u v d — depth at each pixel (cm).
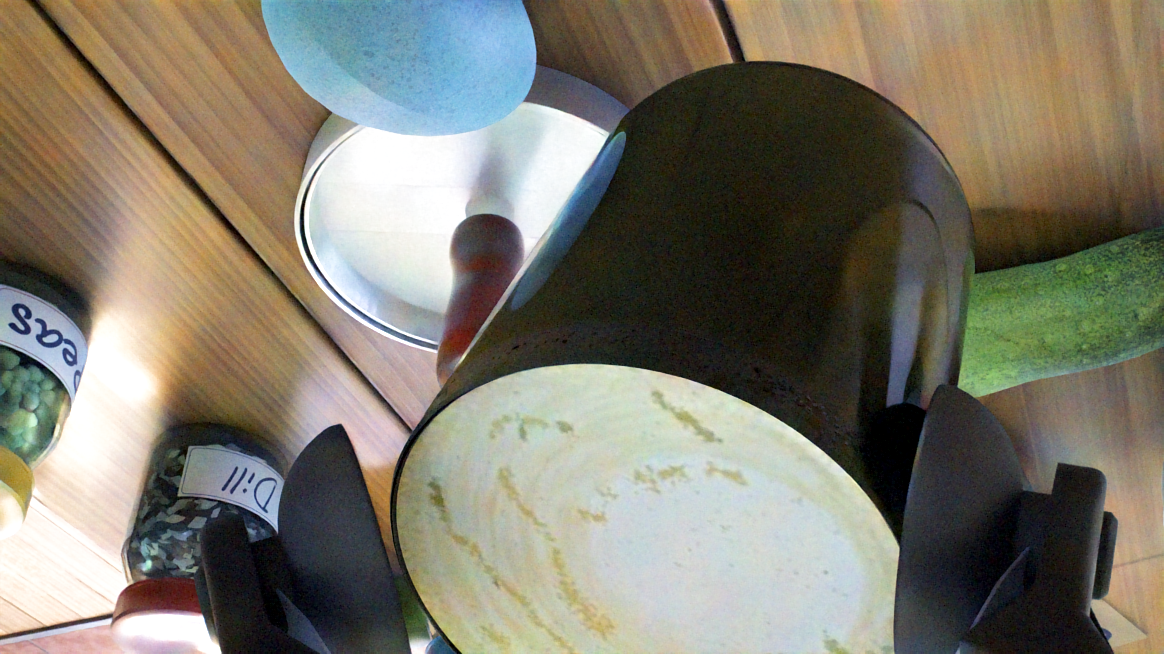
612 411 17.8
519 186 43.3
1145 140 42.0
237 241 46.5
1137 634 68.5
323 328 50.2
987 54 39.5
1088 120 41.5
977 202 44.3
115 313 49.6
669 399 17.4
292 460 57.2
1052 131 41.8
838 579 18.2
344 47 32.3
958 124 41.6
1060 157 42.7
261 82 40.7
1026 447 55.6
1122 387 52.2
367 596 17.5
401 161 42.5
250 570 17.6
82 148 43.0
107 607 229.5
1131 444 55.3
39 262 47.4
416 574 20.9
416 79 33.1
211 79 40.7
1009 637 15.3
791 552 18.2
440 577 20.8
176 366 52.1
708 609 19.3
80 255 47.1
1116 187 43.7
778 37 39.1
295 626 18.3
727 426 17.3
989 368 44.8
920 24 38.7
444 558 20.5
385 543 62.7
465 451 19.1
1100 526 16.9
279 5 32.7
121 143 42.8
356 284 46.4
